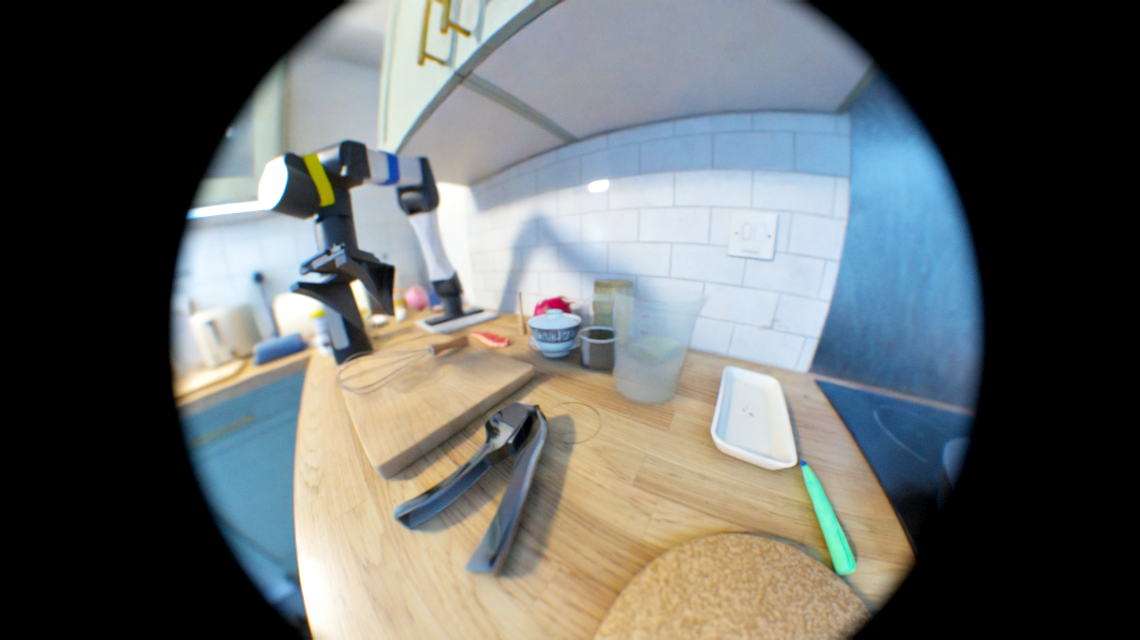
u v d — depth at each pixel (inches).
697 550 4.03
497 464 7.49
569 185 18.99
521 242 24.69
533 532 5.16
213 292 11.95
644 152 14.40
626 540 4.91
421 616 2.61
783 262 11.79
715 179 12.50
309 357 15.83
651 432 9.08
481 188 25.67
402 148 13.36
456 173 21.45
